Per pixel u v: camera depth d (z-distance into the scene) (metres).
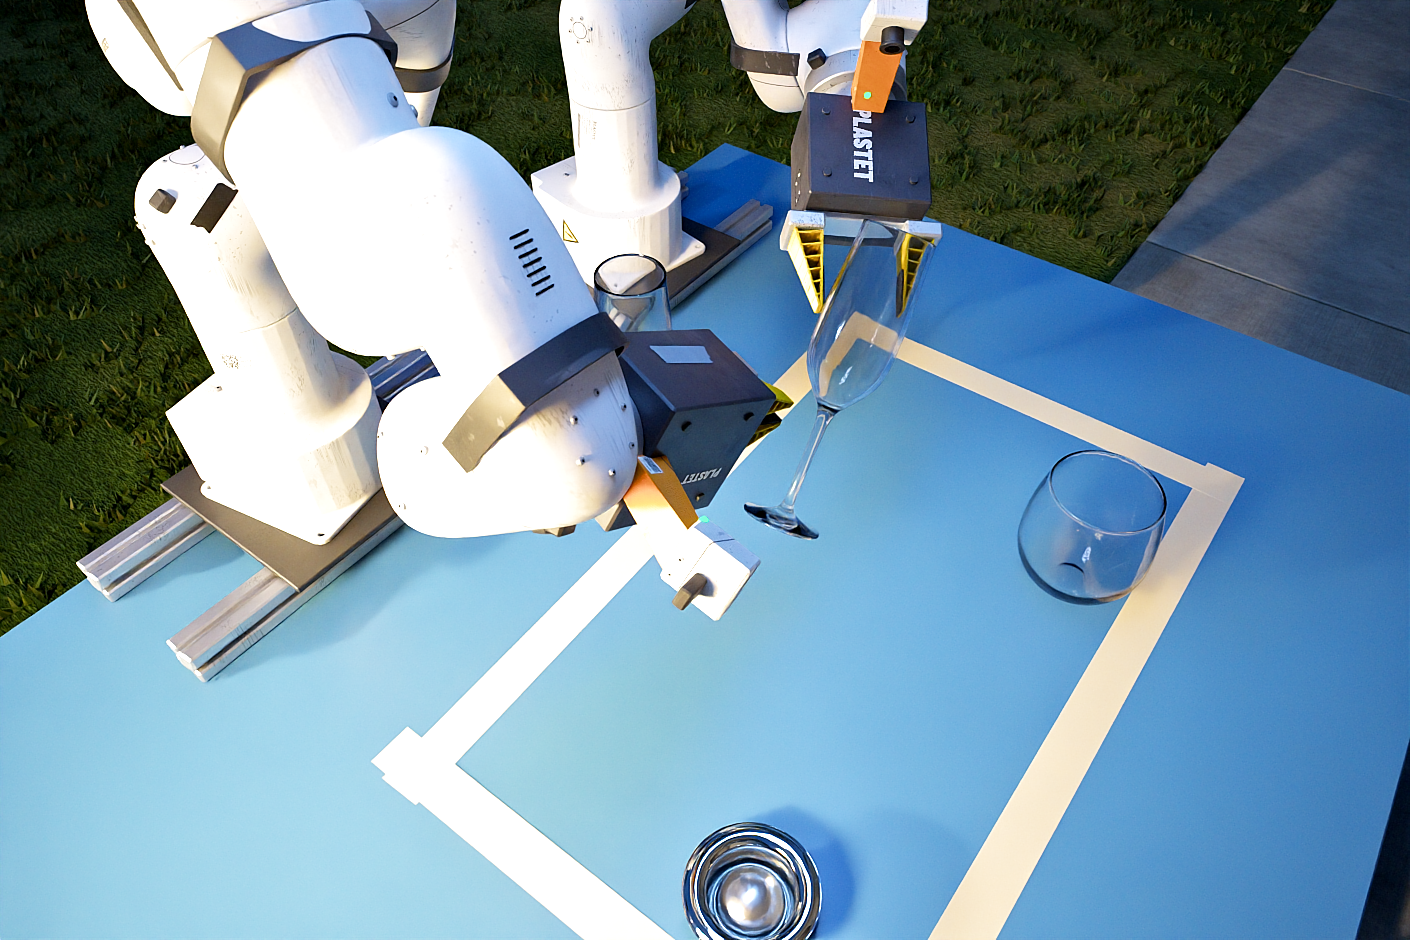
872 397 0.931
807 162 0.690
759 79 0.770
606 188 0.938
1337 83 3.009
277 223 0.392
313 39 0.373
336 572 0.778
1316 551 0.805
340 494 0.766
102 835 0.640
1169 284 2.298
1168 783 0.667
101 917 0.604
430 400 0.423
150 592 0.773
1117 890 0.618
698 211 1.151
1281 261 2.363
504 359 0.375
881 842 0.638
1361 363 2.106
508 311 0.375
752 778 0.668
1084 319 1.014
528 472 0.392
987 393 0.935
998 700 0.710
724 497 0.844
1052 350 0.980
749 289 1.047
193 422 0.745
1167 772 0.672
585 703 0.707
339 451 0.742
